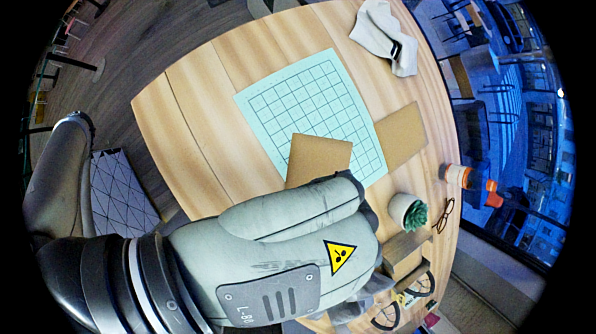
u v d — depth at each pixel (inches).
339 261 2.41
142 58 38.17
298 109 11.81
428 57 13.07
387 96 12.95
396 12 11.54
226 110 11.07
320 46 11.28
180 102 10.28
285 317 2.11
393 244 14.95
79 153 2.84
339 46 11.51
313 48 11.24
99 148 39.42
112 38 29.97
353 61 11.92
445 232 18.73
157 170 47.42
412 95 13.40
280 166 12.32
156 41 38.07
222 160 11.63
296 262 2.20
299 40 10.94
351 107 12.45
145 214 41.49
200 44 42.59
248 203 2.55
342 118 12.48
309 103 11.86
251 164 12.06
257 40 10.43
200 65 10.04
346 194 2.76
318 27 10.93
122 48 33.82
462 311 25.56
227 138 11.43
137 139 43.86
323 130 12.39
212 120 11.01
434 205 16.65
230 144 11.54
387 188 14.54
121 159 38.93
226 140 11.44
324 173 12.92
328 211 2.60
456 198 17.76
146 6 31.23
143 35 35.56
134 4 28.10
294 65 11.16
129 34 33.03
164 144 10.56
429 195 16.07
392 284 13.57
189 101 10.41
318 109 12.05
